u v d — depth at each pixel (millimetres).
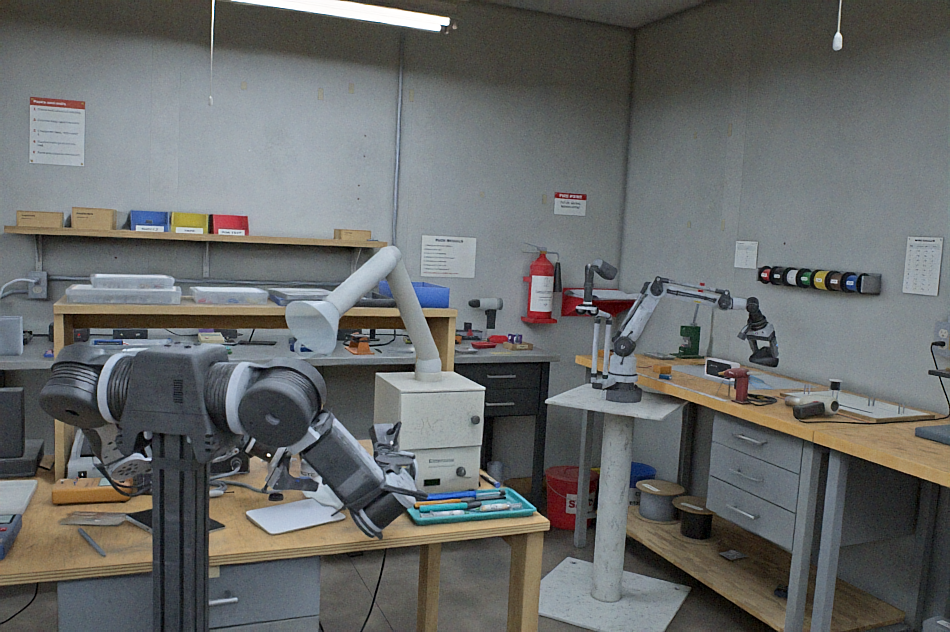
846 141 3026
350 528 1476
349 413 3976
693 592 3228
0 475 1626
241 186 3655
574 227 4355
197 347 1130
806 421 2399
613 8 4002
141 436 1162
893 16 2825
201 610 1170
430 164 3996
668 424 4063
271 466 1485
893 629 2625
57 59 3303
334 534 1442
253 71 3618
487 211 4145
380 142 3885
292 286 3797
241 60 3592
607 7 3991
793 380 3197
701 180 3836
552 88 4211
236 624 1388
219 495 1600
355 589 3108
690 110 3917
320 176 3790
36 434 3431
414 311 1656
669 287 2950
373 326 2070
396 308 1854
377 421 1789
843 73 3039
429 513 1570
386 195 3926
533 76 4161
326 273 3854
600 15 4141
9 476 1633
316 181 3786
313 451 1111
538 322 4165
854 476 2508
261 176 3685
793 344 3276
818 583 2330
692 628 2918
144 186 3494
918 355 2730
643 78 4293
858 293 2971
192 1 3483
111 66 3387
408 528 1492
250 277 3716
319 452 1113
